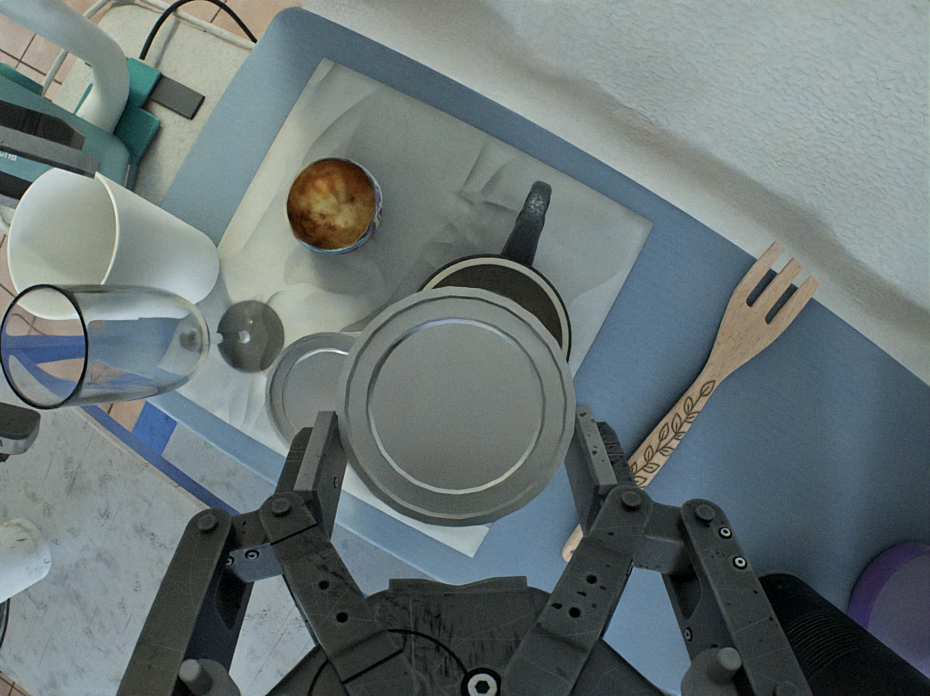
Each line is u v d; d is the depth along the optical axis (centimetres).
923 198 28.0
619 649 39.6
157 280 30.5
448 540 39.4
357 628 9.3
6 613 53.0
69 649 57.7
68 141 12.0
